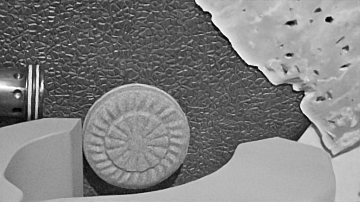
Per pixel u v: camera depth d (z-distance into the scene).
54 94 0.297
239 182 0.155
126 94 0.288
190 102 0.306
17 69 0.275
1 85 0.268
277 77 0.305
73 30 0.289
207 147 0.314
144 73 0.299
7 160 0.164
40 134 0.188
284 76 0.304
